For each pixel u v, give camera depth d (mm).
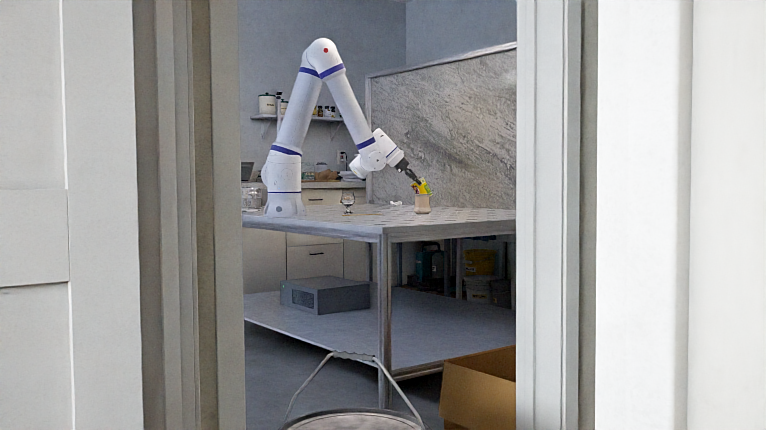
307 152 5606
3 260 1010
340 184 5064
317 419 1552
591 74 1931
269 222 3208
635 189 367
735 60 336
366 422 1535
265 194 4747
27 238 1027
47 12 1044
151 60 1167
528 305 1974
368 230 2575
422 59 5950
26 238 1027
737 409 341
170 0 1170
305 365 3502
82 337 1077
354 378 3268
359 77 5862
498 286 4494
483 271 5131
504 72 3752
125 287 1113
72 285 1066
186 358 1222
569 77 1861
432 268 5225
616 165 377
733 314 341
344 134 5799
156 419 1196
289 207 3227
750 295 334
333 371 3390
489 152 3865
